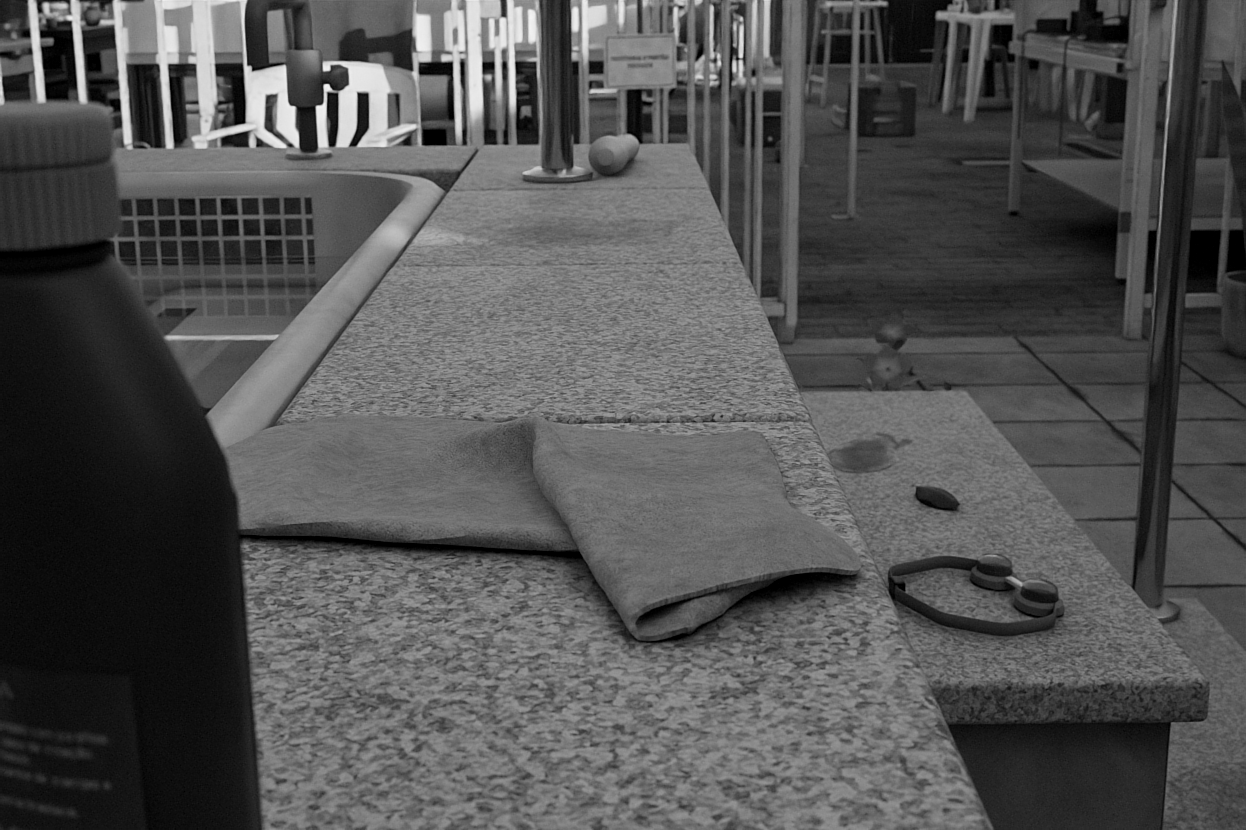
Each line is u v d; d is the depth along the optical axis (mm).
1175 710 1233
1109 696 1230
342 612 637
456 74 4700
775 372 1008
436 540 700
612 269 1361
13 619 323
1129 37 5546
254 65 1895
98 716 324
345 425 877
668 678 575
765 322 1154
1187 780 1663
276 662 591
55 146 310
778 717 544
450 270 1363
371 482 779
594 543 667
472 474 789
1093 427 3960
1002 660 1264
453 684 572
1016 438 3873
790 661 588
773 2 18228
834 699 558
